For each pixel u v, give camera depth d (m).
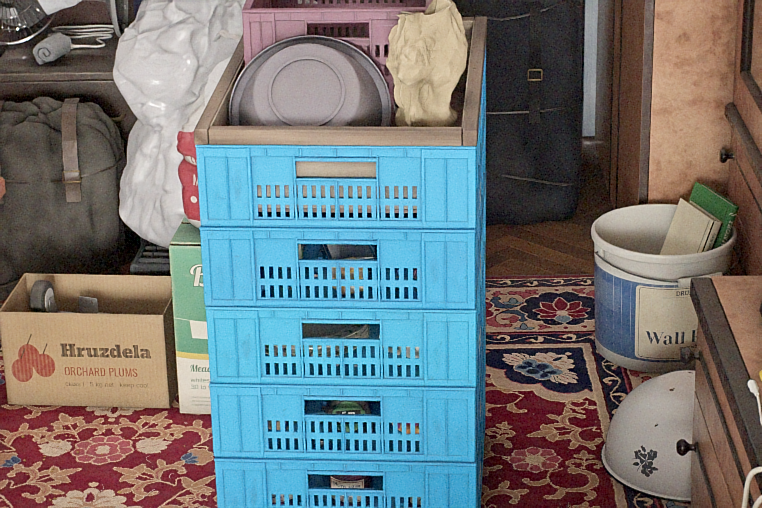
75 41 4.455
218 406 2.879
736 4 3.812
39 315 3.600
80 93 4.256
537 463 3.423
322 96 2.778
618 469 3.357
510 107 4.390
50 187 4.006
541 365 3.795
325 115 2.769
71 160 3.999
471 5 4.321
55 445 3.522
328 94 2.778
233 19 3.690
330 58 2.794
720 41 3.841
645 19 3.826
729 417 2.795
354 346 2.923
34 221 4.023
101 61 4.299
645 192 3.967
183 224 3.577
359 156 2.710
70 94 4.257
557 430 3.538
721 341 2.832
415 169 2.713
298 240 2.765
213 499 3.326
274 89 2.783
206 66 3.714
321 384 2.854
